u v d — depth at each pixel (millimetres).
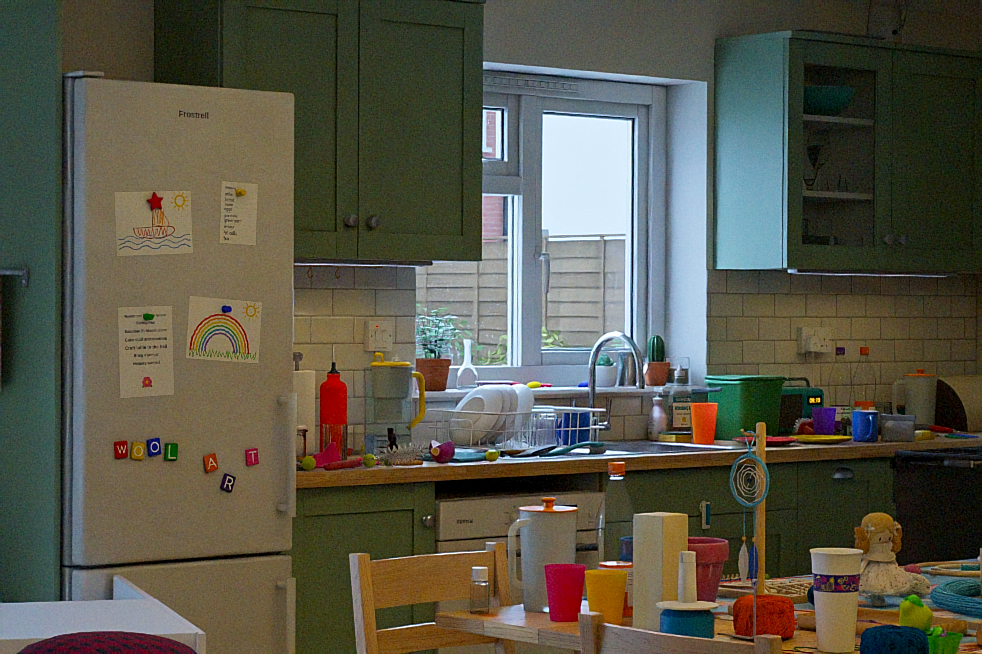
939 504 6585
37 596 5817
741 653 3589
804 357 8322
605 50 7718
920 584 4951
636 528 4427
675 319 8121
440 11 6865
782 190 7808
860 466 7639
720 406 7820
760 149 7877
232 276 5986
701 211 8032
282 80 6527
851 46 7984
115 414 5775
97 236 5739
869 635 3926
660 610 4392
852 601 4180
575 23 7634
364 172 6698
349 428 7072
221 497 5972
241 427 6008
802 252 7842
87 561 5730
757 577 4675
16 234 5889
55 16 5755
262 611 6054
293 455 6035
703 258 8025
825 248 7912
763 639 3547
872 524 4806
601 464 6870
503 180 7689
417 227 6830
